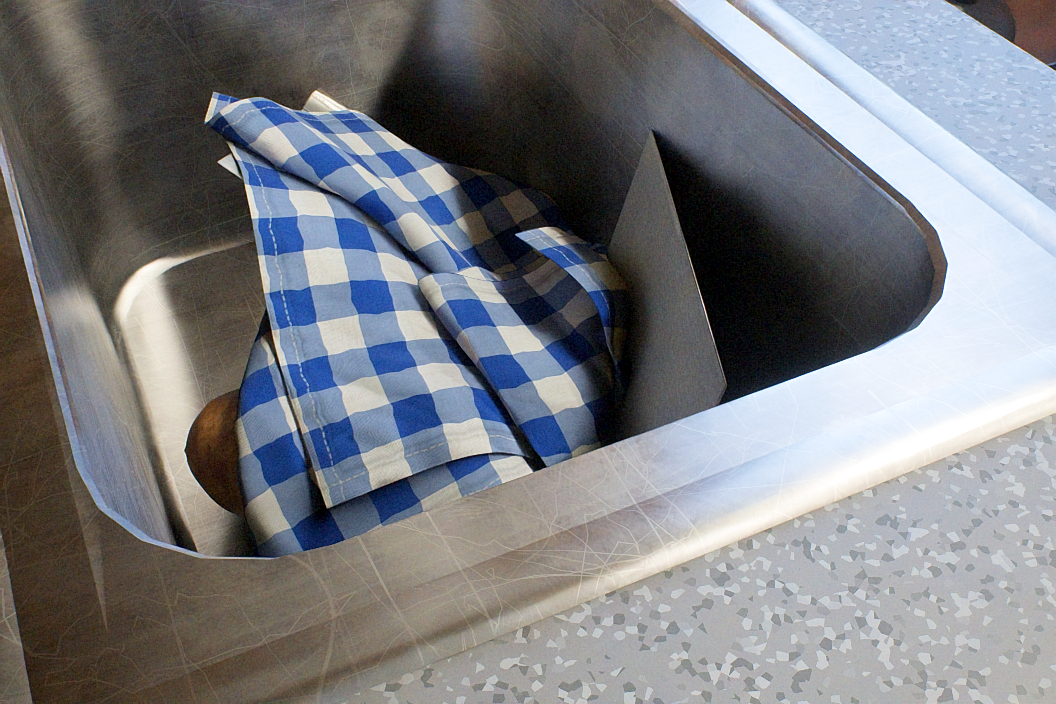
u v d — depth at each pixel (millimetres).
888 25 457
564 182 595
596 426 468
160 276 625
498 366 468
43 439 301
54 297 372
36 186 471
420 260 514
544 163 612
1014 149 394
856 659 254
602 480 288
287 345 472
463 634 257
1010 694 247
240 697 245
